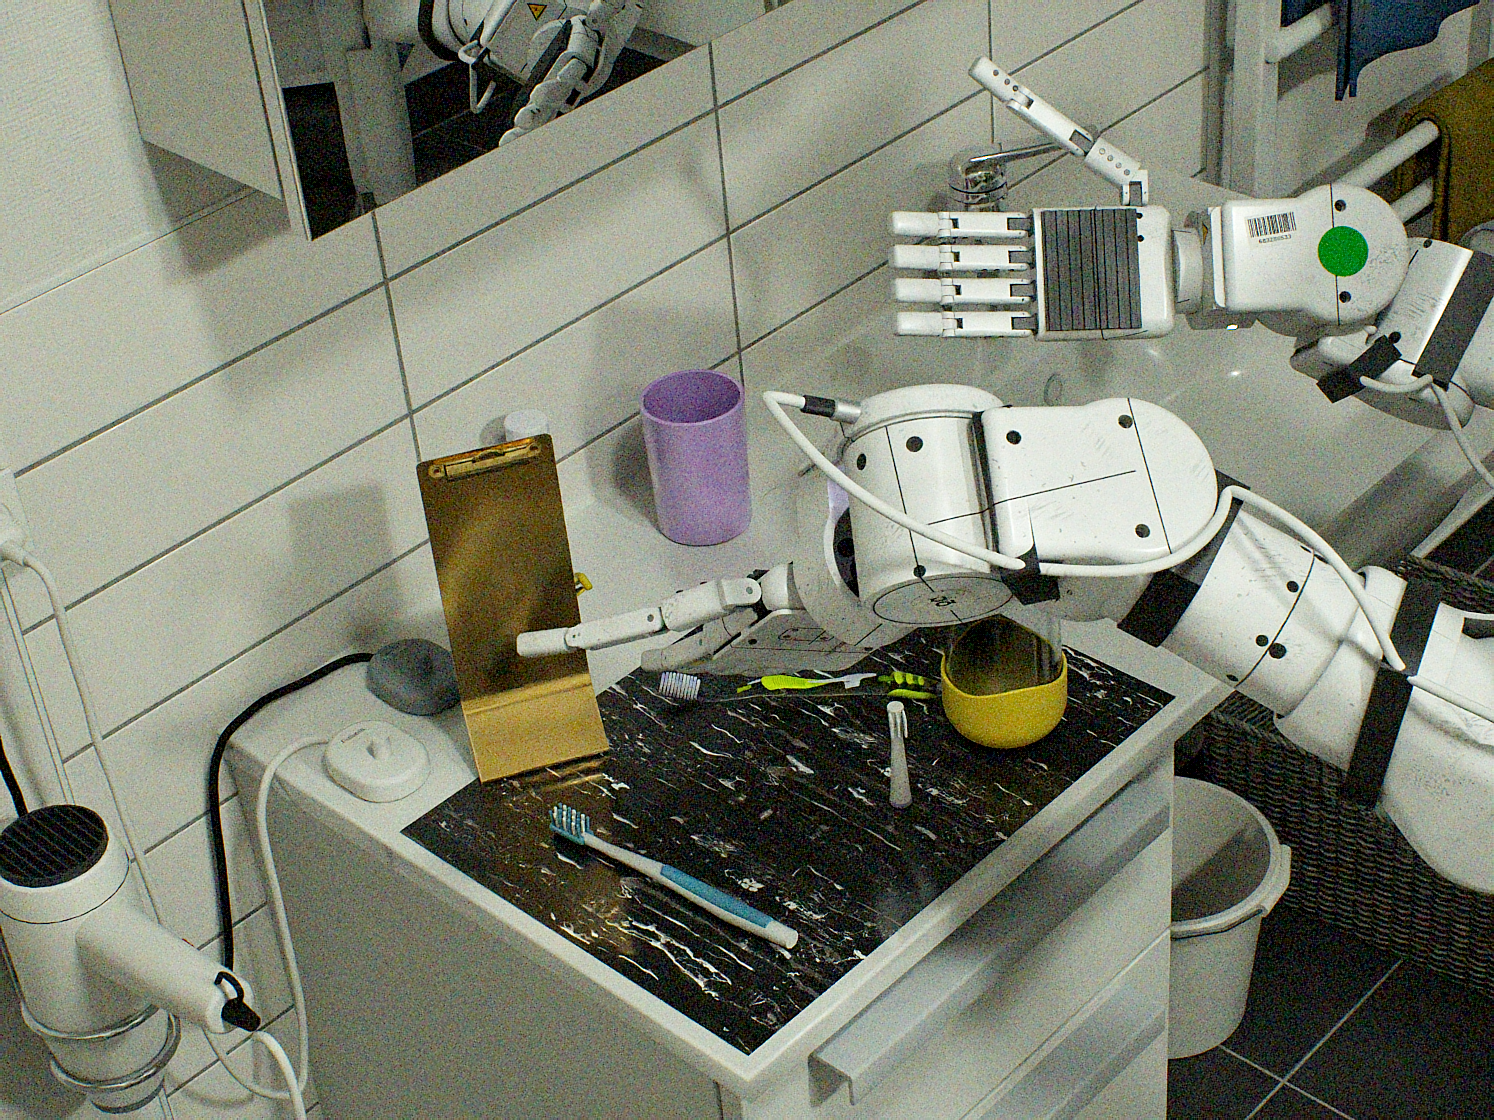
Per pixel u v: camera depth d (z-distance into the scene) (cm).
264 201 152.6
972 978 148.2
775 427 191.0
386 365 164.9
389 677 166.1
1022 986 160.8
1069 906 154.1
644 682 166.6
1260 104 220.9
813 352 198.0
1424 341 149.5
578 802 157.2
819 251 194.1
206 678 163.0
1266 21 216.6
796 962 144.5
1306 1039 251.4
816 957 144.7
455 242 165.5
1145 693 162.0
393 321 164.0
